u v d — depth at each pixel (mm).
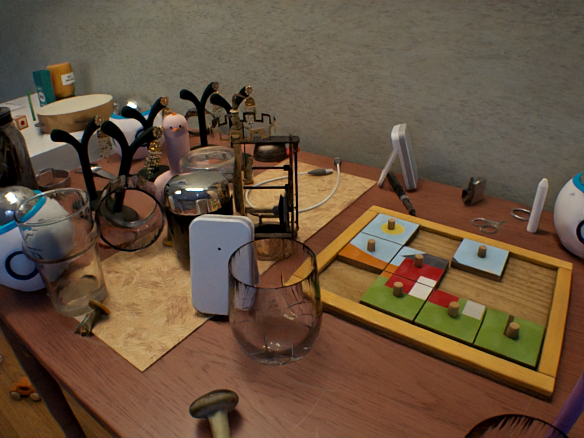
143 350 380
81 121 908
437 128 687
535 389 315
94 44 1155
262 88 868
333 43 730
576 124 550
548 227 559
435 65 643
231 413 323
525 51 552
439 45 624
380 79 709
